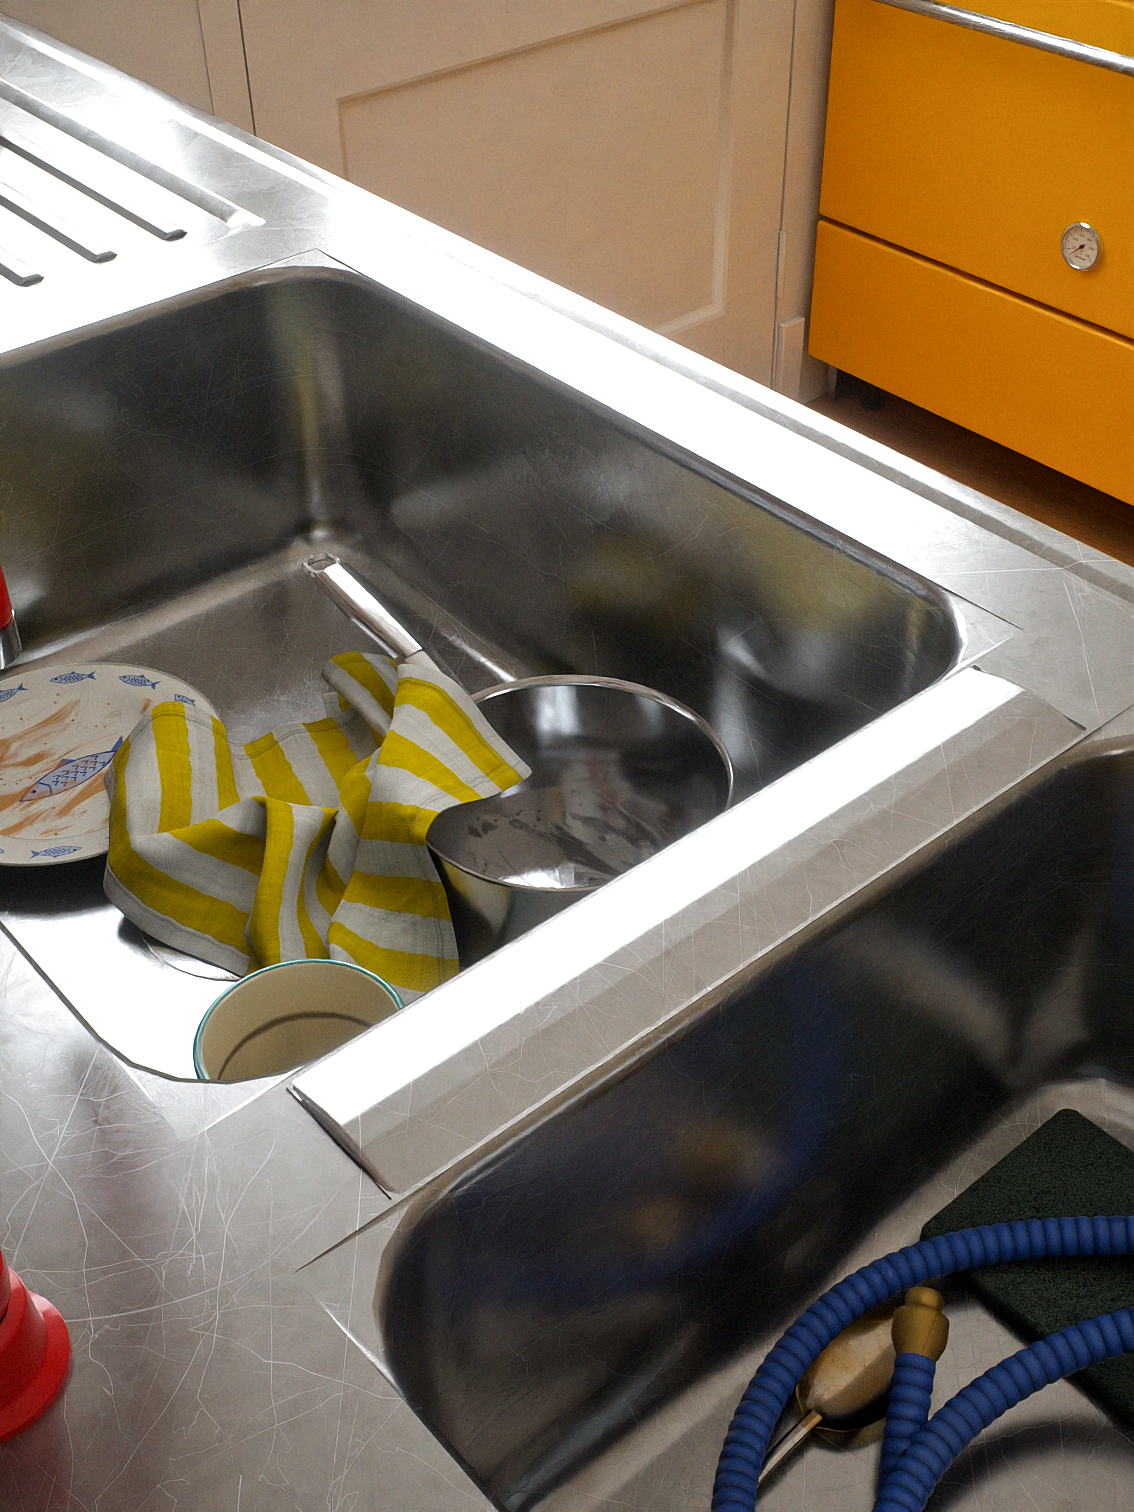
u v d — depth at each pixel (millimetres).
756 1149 634
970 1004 701
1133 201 2115
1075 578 754
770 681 859
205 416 1029
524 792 932
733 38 2278
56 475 982
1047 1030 757
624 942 582
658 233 2374
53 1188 514
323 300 1021
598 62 2162
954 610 739
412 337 983
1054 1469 642
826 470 827
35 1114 535
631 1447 648
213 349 1012
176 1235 500
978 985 698
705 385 893
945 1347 655
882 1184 718
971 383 2433
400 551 1085
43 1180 516
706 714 910
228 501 1067
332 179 1105
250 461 1064
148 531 1039
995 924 683
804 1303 694
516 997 564
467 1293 546
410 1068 541
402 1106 530
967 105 2240
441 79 2020
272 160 1134
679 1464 645
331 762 954
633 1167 581
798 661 837
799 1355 654
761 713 875
